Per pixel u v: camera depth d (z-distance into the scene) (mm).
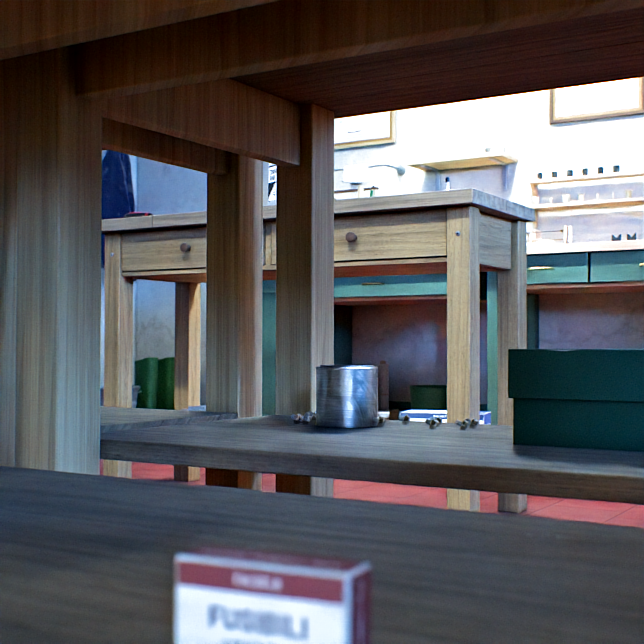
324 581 270
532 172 4168
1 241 1061
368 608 278
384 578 413
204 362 5054
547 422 954
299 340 1365
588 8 725
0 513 569
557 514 2590
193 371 3210
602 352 924
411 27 793
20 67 999
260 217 1467
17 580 408
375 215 2486
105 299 2951
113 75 960
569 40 1081
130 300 2963
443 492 2972
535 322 4083
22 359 989
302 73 1215
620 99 3974
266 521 546
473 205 2357
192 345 3207
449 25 776
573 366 938
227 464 930
